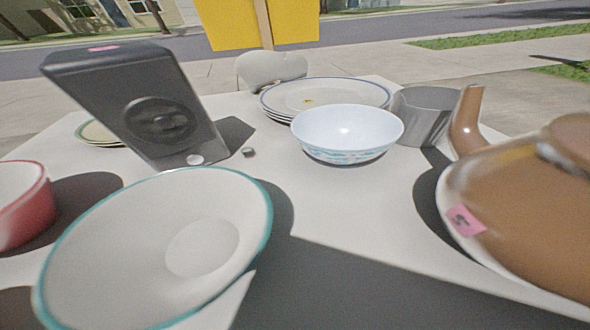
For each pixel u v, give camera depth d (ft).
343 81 1.402
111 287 0.399
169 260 0.532
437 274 0.483
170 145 0.697
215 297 0.313
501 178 0.365
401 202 0.656
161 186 0.567
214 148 0.818
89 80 0.477
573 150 0.288
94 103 0.510
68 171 0.906
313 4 2.462
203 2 2.250
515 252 0.335
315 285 0.481
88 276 0.398
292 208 0.665
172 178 0.573
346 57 11.402
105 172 0.883
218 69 11.113
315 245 0.560
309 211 0.651
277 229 0.607
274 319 0.435
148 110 0.588
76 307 0.336
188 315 0.297
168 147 0.698
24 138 5.986
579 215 0.281
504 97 6.088
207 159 0.834
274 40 2.695
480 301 0.437
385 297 0.453
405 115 0.781
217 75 10.147
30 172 0.673
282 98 1.252
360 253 0.534
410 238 0.558
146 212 0.550
